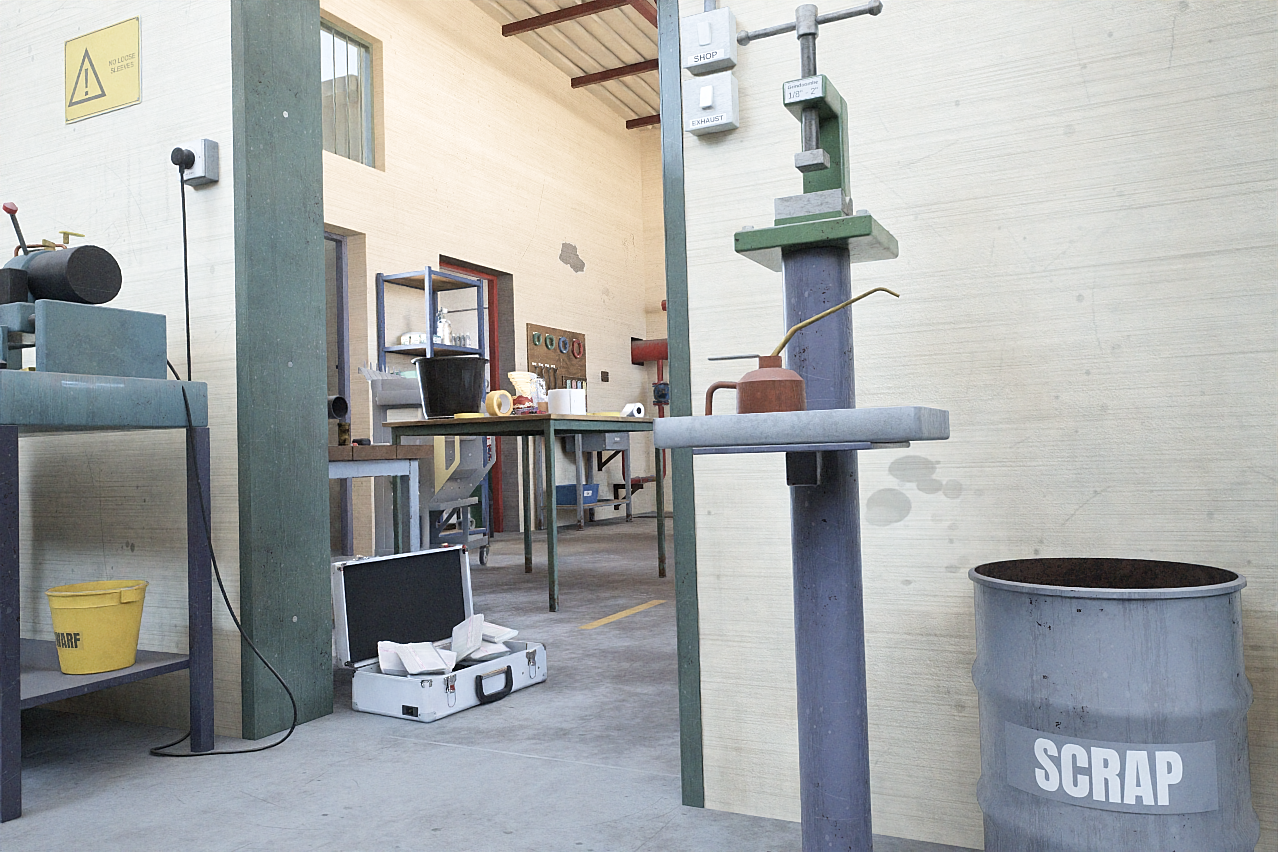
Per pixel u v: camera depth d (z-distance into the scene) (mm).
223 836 1564
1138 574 1285
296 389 2248
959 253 1453
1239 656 1069
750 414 1019
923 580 1469
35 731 2228
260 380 2153
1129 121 1353
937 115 1471
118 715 2310
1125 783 1032
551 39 7919
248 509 2118
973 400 1441
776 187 1586
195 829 1598
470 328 10864
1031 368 1405
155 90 2287
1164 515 1325
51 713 2388
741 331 1609
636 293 9699
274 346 2194
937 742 1456
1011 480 1415
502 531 7664
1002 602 1131
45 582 2446
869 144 1518
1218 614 1046
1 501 1672
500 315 7723
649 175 9877
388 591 2493
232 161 2165
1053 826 1071
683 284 1654
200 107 2216
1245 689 1066
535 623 3459
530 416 3727
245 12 2159
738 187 1616
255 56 2179
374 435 4793
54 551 2432
